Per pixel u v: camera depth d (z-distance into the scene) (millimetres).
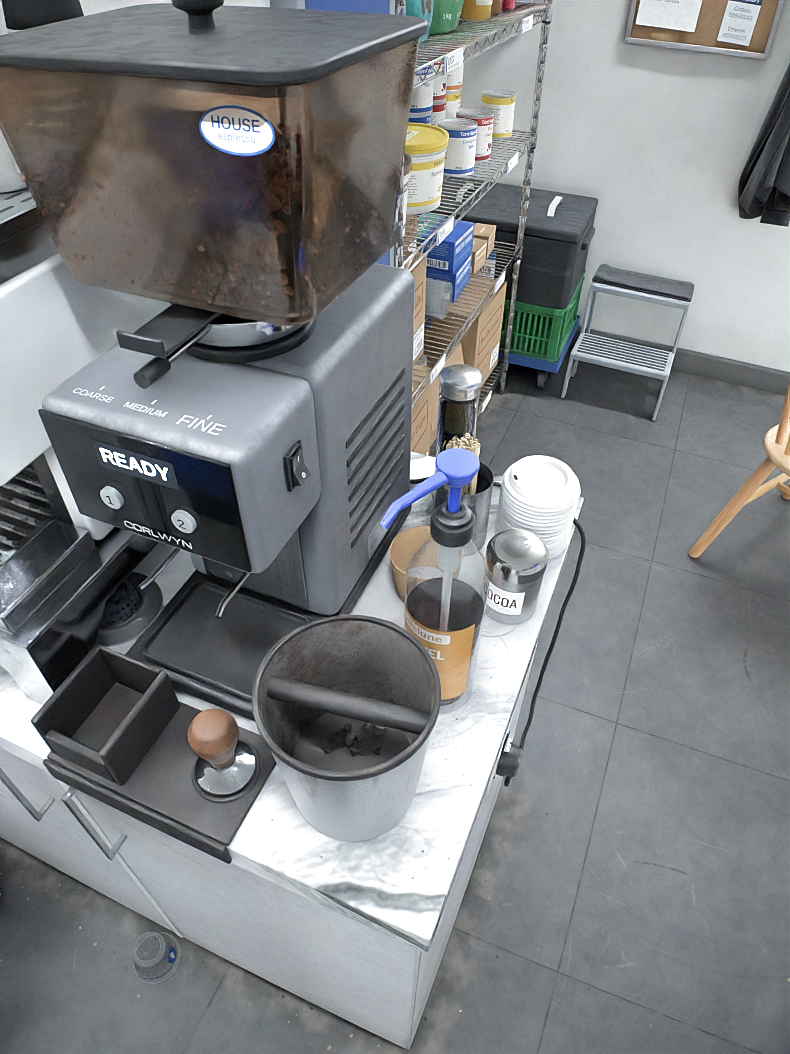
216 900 892
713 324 2737
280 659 583
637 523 2241
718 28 2102
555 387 2805
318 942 821
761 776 1620
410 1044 1191
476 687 743
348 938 750
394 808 589
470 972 1325
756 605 1998
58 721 660
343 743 639
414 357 1752
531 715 1053
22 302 542
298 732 643
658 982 1310
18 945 1340
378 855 615
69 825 960
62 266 569
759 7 2024
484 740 698
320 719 662
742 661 1857
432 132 1552
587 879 1453
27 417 580
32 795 927
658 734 1701
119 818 802
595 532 2209
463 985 1309
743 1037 1239
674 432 2598
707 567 2105
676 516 2267
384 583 846
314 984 1029
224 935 1048
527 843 1509
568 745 1680
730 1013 1269
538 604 825
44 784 848
